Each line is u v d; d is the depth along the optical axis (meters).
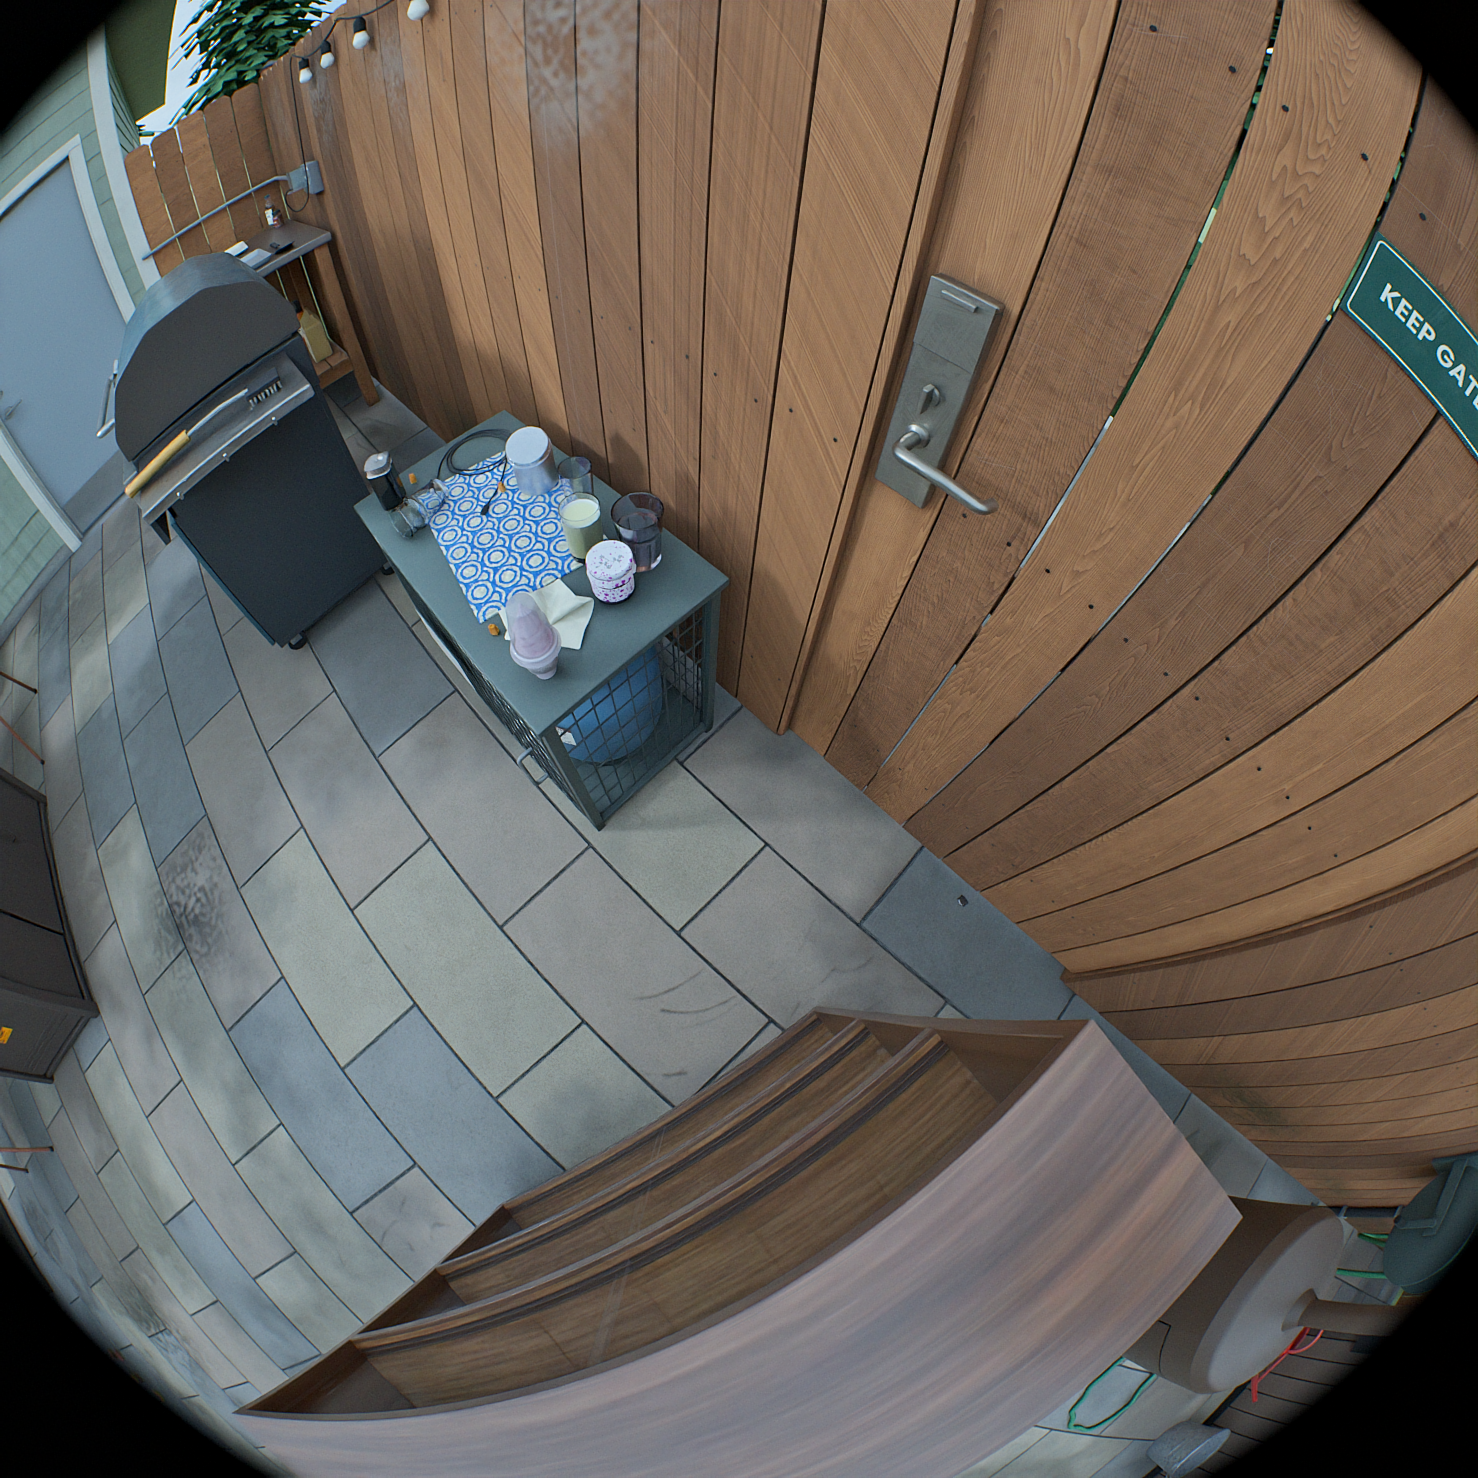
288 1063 1.028
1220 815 0.649
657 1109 1.118
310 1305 0.634
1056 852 1.005
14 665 1.421
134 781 1.311
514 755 1.505
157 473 0.764
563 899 1.340
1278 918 0.629
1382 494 0.283
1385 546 0.304
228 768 1.391
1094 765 0.803
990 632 0.810
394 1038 1.122
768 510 0.963
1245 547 0.442
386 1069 1.079
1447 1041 0.306
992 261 0.455
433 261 1.156
